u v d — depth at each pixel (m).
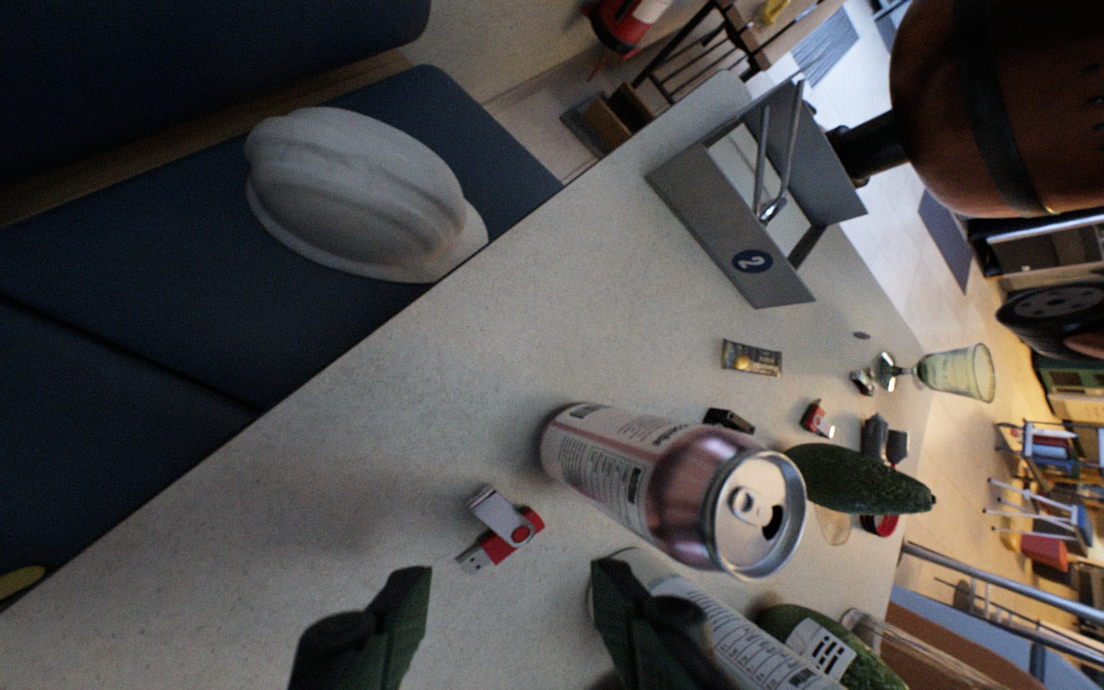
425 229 0.353
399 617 0.083
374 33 0.397
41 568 0.278
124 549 0.118
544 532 0.194
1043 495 3.664
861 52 2.645
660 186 0.261
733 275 0.296
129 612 0.117
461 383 0.180
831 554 0.341
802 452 0.283
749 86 1.781
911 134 0.342
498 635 0.177
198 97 0.322
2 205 0.322
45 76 0.239
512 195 0.529
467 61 0.705
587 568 0.206
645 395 0.241
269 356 0.366
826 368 0.372
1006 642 1.209
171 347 0.333
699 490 0.104
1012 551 3.275
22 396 0.285
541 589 0.190
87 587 0.114
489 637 0.174
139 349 0.326
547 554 0.194
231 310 0.355
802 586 0.312
